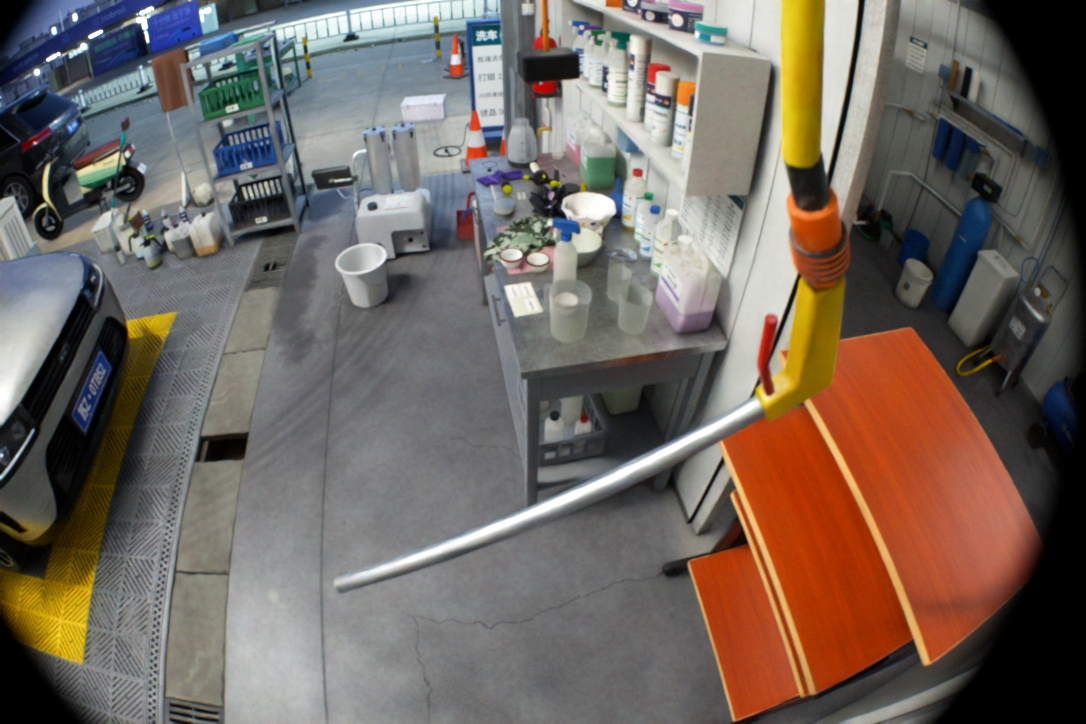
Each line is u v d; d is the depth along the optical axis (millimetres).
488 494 2073
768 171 1141
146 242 3334
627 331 1500
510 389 2228
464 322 2858
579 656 1548
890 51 680
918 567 612
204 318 2967
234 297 3128
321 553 1858
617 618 1648
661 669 1480
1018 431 1963
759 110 1060
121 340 2322
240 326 2895
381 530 1947
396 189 4088
